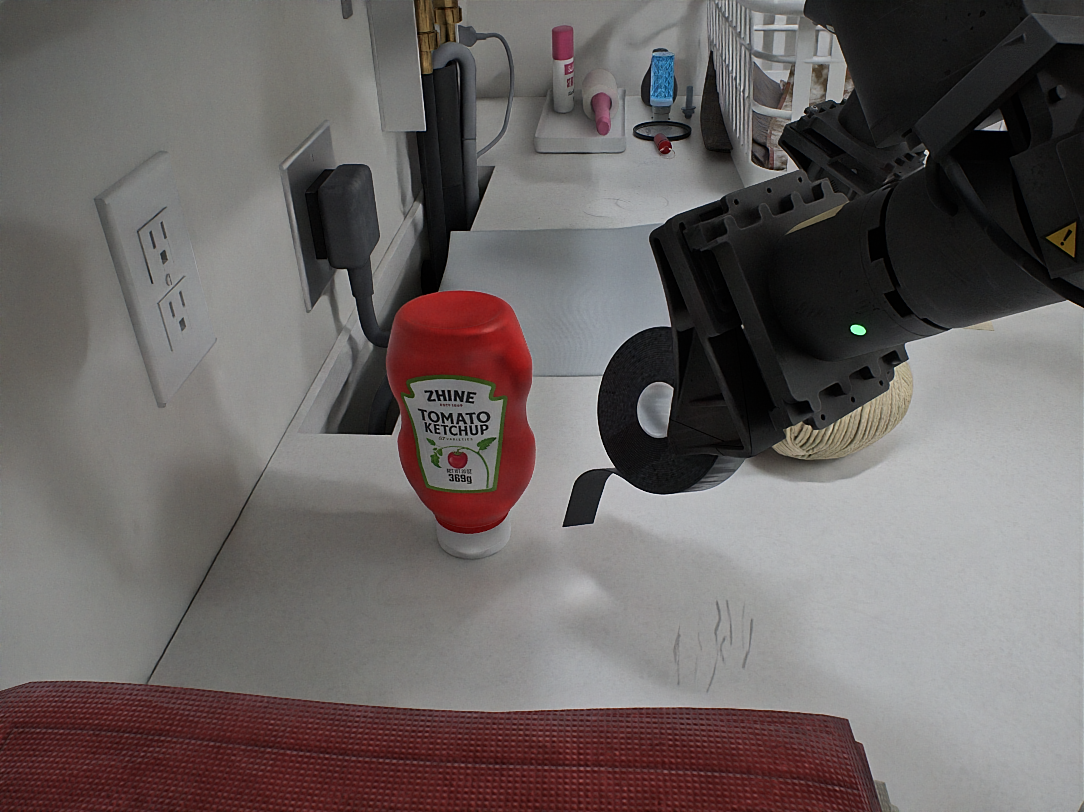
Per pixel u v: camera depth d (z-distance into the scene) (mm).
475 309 462
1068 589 491
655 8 1336
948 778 397
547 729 174
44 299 370
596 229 943
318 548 539
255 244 588
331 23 729
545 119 1291
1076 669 445
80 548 398
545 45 1378
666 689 444
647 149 1176
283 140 632
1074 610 478
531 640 474
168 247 460
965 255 275
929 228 283
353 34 790
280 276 633
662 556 525
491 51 1389
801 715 177
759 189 360
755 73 1195
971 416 636
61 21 375
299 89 661
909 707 430
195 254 504
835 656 458
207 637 481
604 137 1152
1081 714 422
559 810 159
